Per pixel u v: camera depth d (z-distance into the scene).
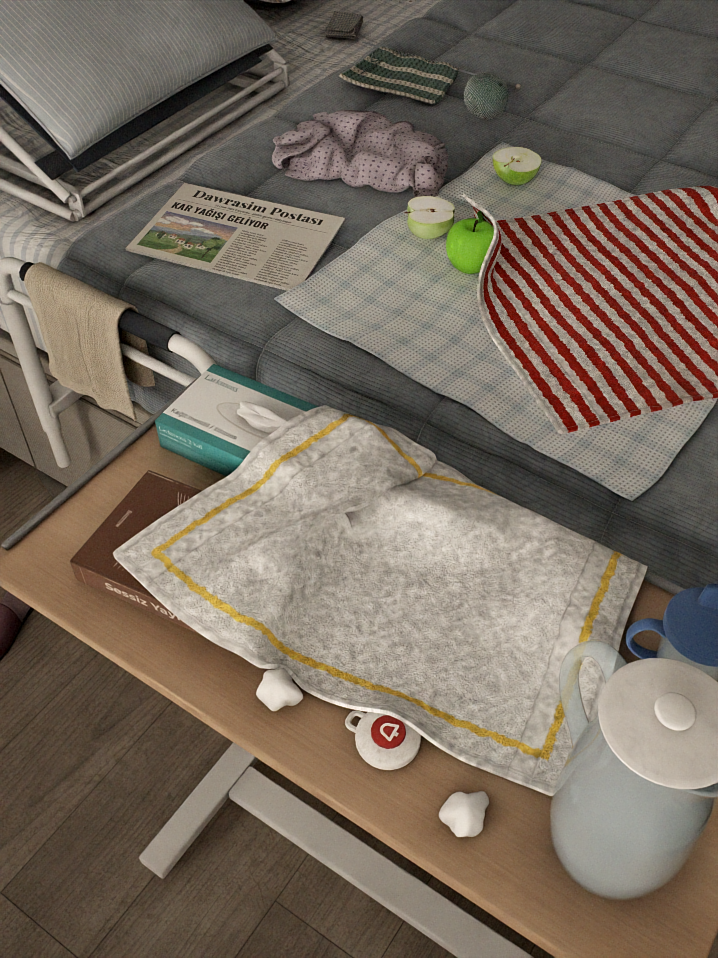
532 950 1.522
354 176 1.598
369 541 1.028
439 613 0.968
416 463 1.075
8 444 2.087
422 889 1.502
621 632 0.934
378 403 1.289
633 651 0.909
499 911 0.780
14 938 1.535
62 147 1.510
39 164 1.539
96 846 1.634
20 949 1.524
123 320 1.332
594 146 1.725
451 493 1.048
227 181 1.642
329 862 1.531
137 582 0.959
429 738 0.865
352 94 1.855
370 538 1.030
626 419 1.238
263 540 0.962
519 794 0.845
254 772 1.633
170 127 1.802
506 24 2.069
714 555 1.114
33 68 1.500
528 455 1.207
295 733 0.884
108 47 1.558
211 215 1.550
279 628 0.937
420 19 2.072
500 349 1.330
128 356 1.394
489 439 1.227
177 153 1.704
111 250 1.492
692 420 1.235
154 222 1.535
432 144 1.706
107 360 1.411
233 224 1.535
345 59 1.994
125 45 1.575
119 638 0.954
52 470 2.036
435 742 0.864
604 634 0.924
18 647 1.899
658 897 0.786
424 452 1.091
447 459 1.242
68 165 1.562
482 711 0.895
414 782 0.852
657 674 0.681
